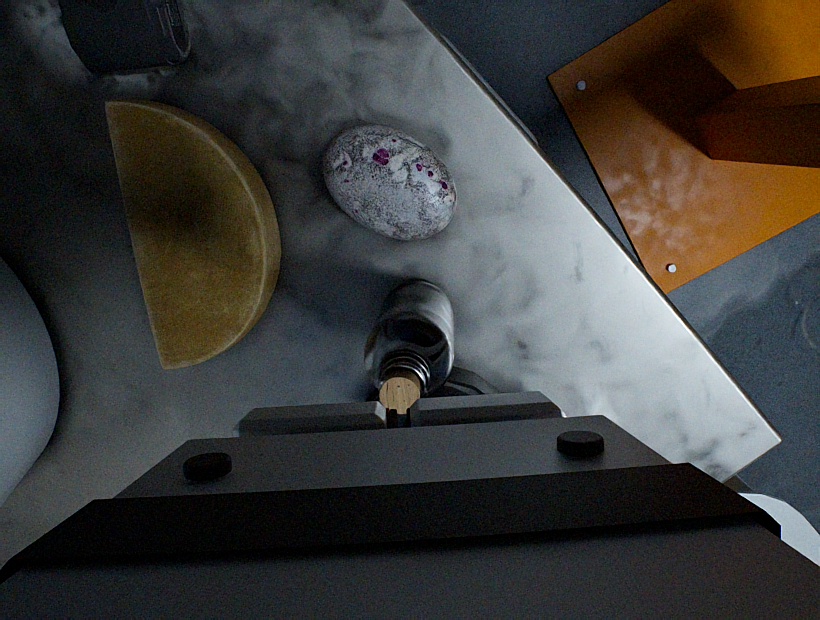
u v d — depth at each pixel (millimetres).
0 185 289
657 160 1092
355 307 299
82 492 353
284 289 298
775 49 1012
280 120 269
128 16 232
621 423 311
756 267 1160
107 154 280
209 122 272
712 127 1002
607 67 1043
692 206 1117
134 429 334
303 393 318
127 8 230
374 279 293
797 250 1142
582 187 1132
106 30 236
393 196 252
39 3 258
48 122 277
